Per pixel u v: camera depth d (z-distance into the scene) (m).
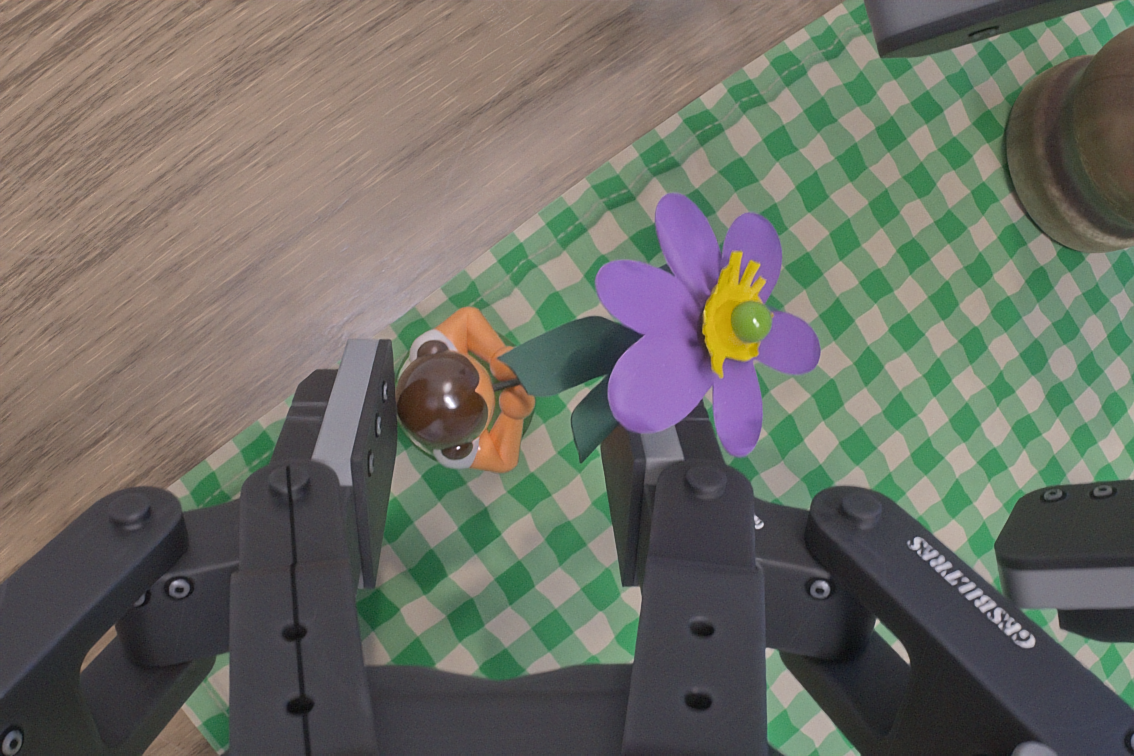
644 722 0.076
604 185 0.234
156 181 0.214
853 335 0.245
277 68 0.220
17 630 0.086
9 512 0.204
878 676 0.113
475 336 0.175
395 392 0.159
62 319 0.208
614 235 0.234
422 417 0.154
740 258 0.116
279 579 0.089
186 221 0.215
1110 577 0.095
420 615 0.221
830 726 0.240
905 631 0.097
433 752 0.080
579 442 0.127
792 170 0.243
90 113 0.211
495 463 0.176
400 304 0.224
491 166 0.229
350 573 0.091
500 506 0.225
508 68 0.231
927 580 0.101
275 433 0.216
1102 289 0.262
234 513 0.114
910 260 0.249
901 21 0.092
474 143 0.229
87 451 0.208
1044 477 0.255
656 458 0.122
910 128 0.251
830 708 0.112
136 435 0.211
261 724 0.074
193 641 0.108
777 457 0.240
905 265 0.249
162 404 0.212
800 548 0.113
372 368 0.139
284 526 0.104
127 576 0.096
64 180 0.209
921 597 0.098
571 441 0.229
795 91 0.244
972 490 0.250
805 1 0.248
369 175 0.224
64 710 0.088
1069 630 0.104
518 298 0.228
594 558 0.229
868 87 0.249
